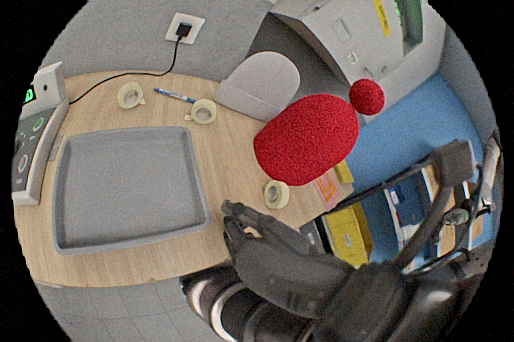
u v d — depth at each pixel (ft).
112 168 0.451
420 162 2.191
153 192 0.559
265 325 0.962
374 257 3.408
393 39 0.425
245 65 0.871
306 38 0.865
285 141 0.893
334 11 0.364
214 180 0.810
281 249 0.258
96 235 0.296
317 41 0.707
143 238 0.392
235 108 1.206
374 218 3.582
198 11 0.495
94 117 0.417
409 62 1.004
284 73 0.954
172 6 0.345
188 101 0.936
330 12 0.380
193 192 0.670
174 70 0.971
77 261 0.168
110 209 0.389
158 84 0.831
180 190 0.651
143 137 0.589
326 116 0.722
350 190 2.283
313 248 0.255
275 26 0.819
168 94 0.832
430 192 1.445
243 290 1.725
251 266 0.263
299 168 0.961
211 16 0.586
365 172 3.831
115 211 0.403
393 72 1.414
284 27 0.837
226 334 1.199
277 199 0.859
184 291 2.039
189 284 2.033
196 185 0.639
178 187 0.650
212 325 1.212
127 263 0.354
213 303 1.448
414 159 2.424
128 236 0.402
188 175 0.697
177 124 0.810
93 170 0.371
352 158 4.159
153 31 0.482
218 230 0.692
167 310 1.814
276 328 0.862
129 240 0.353
